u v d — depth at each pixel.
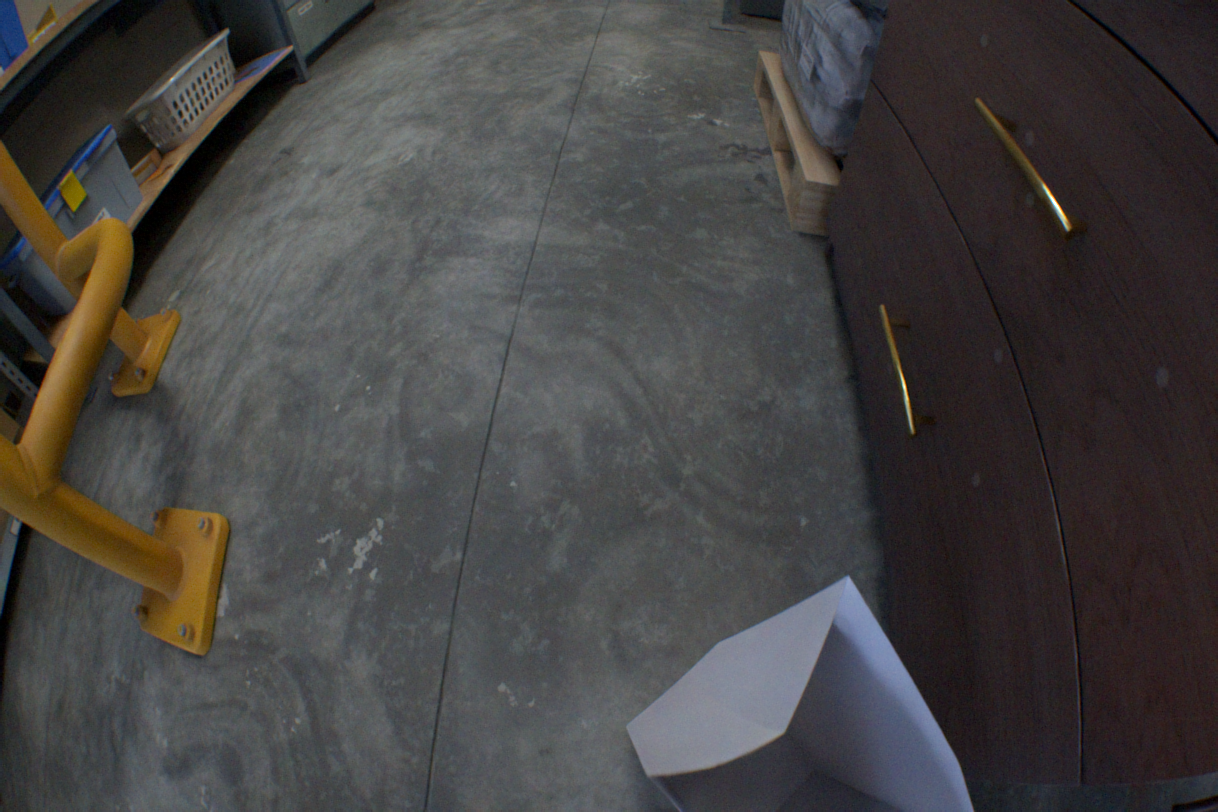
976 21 0.290
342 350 0.799
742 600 0.568
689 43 1.418
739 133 1.091
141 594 0.554
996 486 0.321
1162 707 0.093
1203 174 0.084
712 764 0.186
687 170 1.006
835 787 0.369
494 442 0.695
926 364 0.464
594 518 0.633
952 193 0.393
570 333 0.787
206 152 1.445
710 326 0.783
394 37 1.727
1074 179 0.209
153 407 0.766
